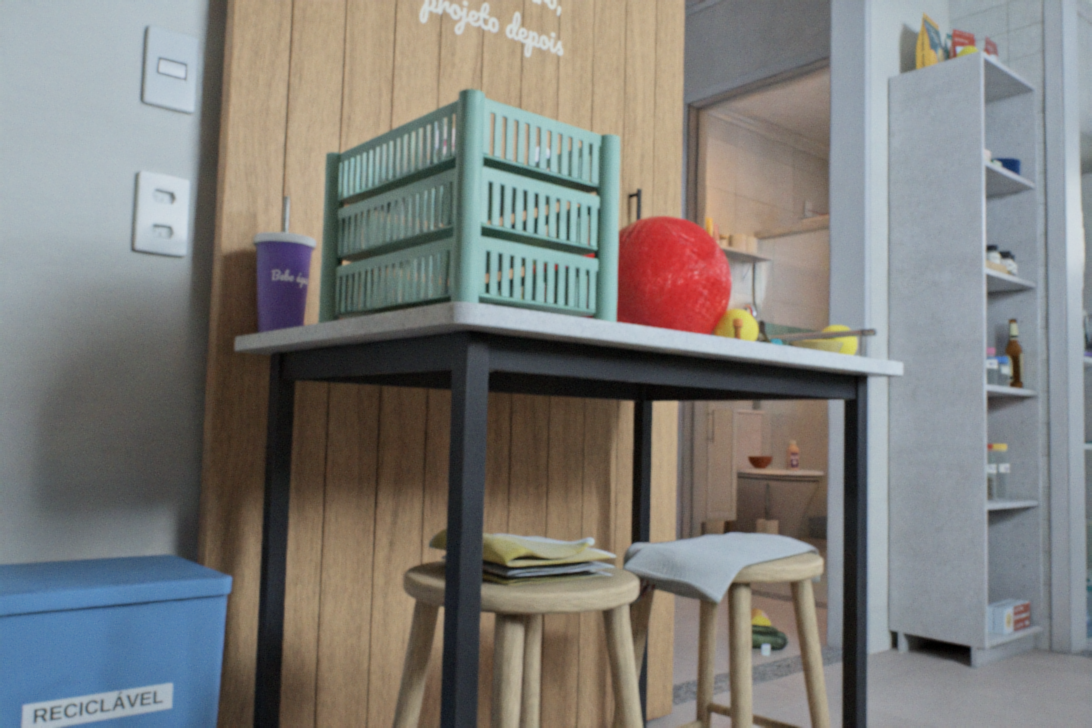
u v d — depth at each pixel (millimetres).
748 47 3826
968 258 2630
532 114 1007
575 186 1072
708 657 1542
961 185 2660
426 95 1645
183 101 1419
